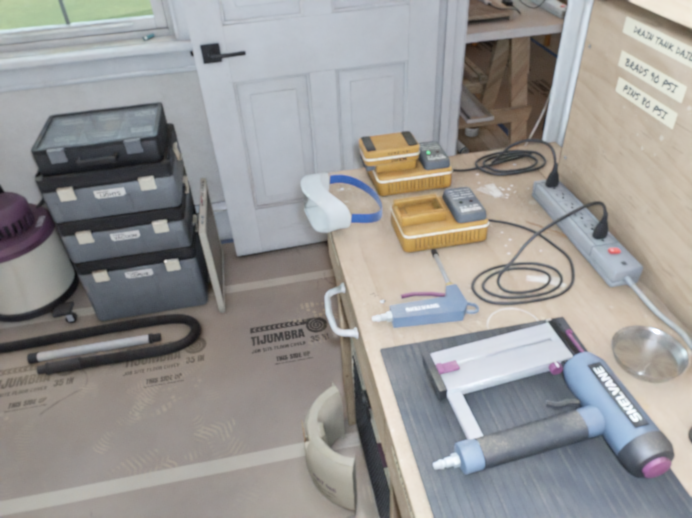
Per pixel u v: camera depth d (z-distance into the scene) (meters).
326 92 2.165
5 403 1.962
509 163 1.283
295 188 2.395
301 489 1.661
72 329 2.235
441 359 0.798
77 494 1.682
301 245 2.597
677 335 0.855
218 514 1.614
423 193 1.201
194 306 2.307
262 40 1.995
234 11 1.926
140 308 2.246
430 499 0.667
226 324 2.216
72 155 1.833
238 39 1.975
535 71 4.116
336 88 2.166
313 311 2.250
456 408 0.744
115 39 2.124
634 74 0.891
